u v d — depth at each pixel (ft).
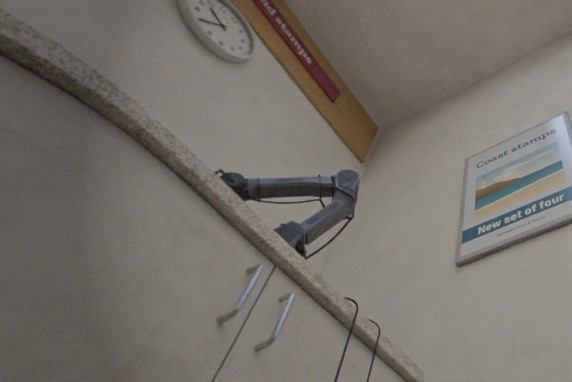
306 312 2.687
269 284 2.515
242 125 5.658
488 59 8.258
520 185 4.958
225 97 5.566
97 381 1.696
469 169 5.853
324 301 2.820
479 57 8.238
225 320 2.133
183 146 2.261
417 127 8.260
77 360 1.679
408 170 6.992
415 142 7.742
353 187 3.843
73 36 4.336
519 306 3.722
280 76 6.772
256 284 2.433
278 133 6.238
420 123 8.341
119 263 1.865
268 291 2.490
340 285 5.419
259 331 2.335
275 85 6.579
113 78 4.404
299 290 2.704
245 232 2.485
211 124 5.201
